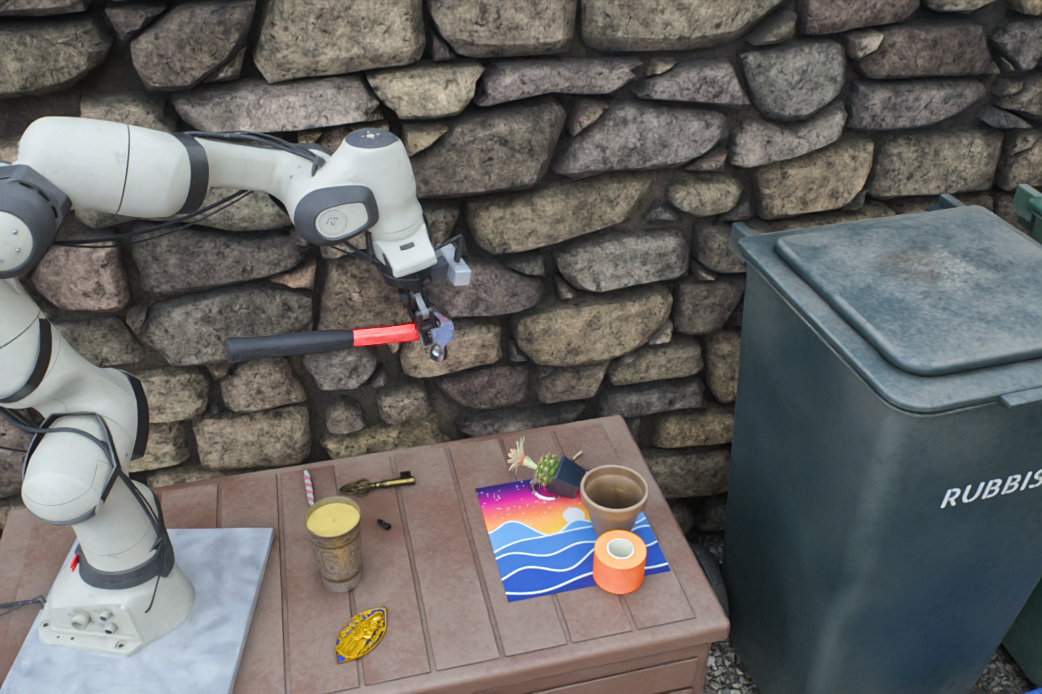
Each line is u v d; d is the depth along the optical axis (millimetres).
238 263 1608
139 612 1358
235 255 1601
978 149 1842
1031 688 1980
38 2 1294
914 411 1230
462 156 1570
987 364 1282
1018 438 1342
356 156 1225
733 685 1984
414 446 1916
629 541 1500
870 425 1317
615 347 1885
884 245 1534
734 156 1727
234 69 1433
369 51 1440
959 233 1570
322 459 1932
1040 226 1723
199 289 1630
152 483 1845
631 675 1475
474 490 1684
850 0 1595
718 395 2081
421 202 1665
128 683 1331
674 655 1482
